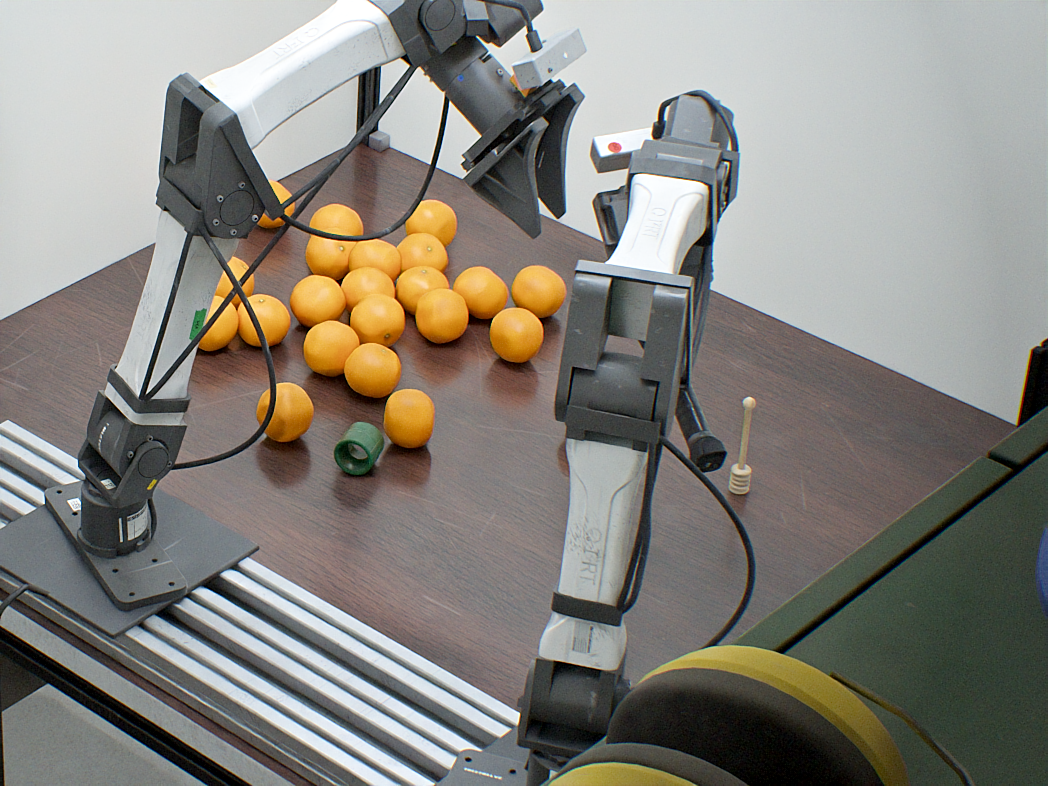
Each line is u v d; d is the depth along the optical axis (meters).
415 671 2.655
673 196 2.431
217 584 2.775
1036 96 2.897
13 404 3.083
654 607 2.798
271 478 2.973
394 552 2.868
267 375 3.136
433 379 3.133
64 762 3.408
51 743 3.437
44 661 2.814
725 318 3.246
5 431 2.970
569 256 3.356
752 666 0.930
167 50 3.256
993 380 3.069
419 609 2.791
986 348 3.059
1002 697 1.048
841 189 3.112
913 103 3.004
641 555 2.392
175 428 2.716
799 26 3.068
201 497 2.943
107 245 3.311
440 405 3.091
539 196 2.744
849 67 3.043
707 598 2.811
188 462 2.731
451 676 2.641
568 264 3.341
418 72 3.490
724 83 3.168
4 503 2.863
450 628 2.767
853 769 0.908
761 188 3.189
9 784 3.374
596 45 3.276
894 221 3.079
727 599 2.810
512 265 3.338
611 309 2.348
